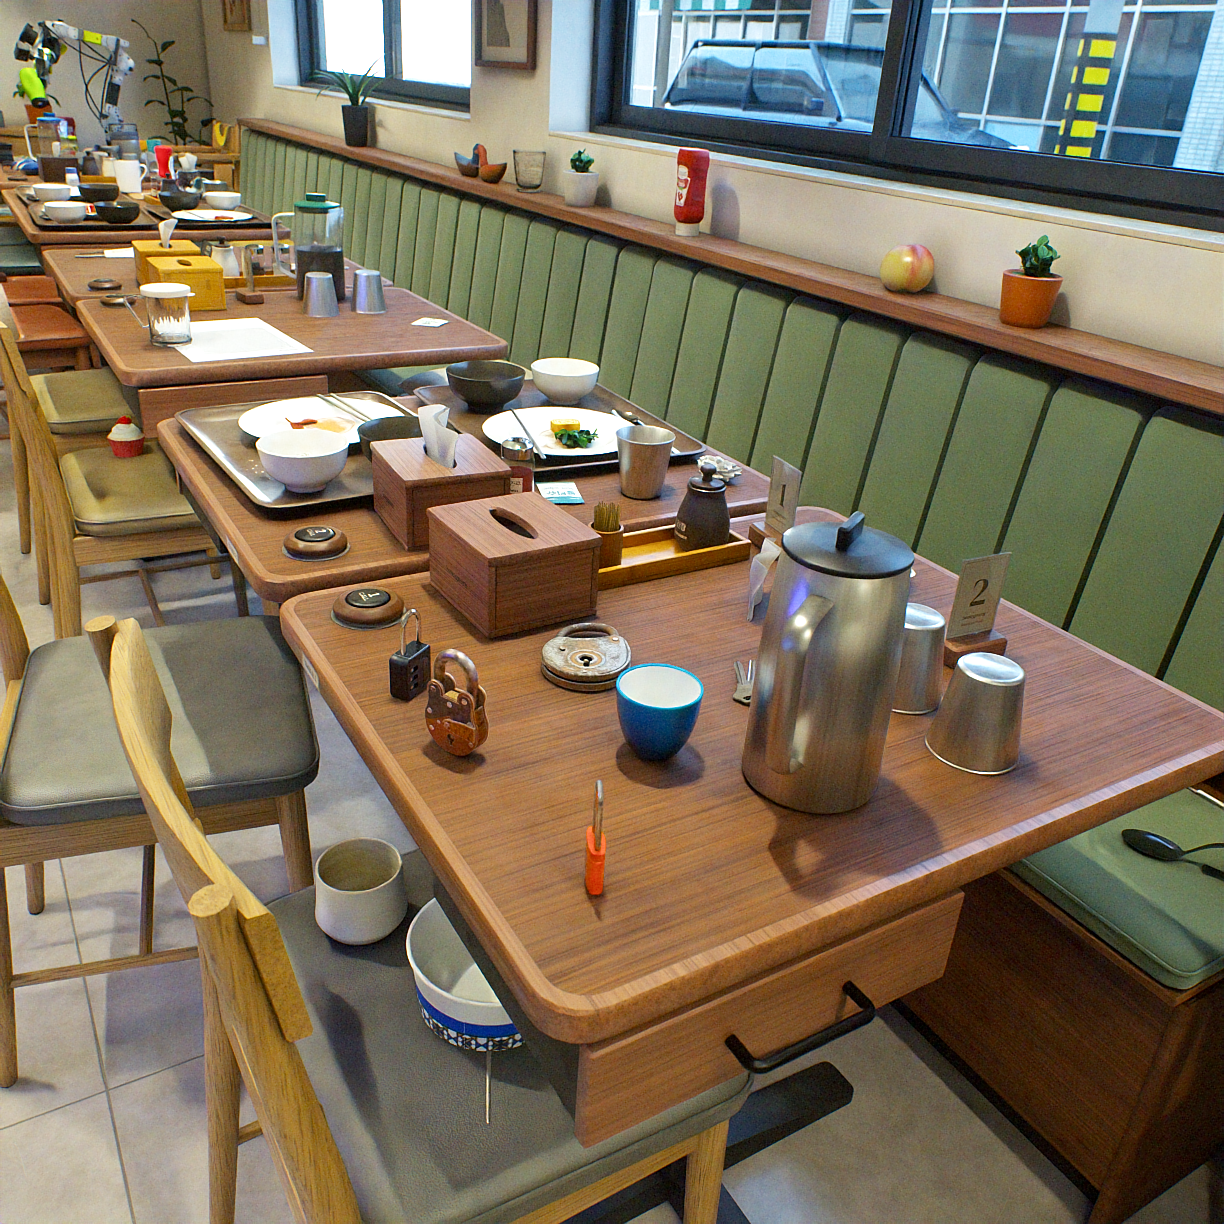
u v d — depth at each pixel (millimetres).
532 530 1039
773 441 1994
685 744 866
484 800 784
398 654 890
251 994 611
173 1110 1364
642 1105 673
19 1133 1323
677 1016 655
